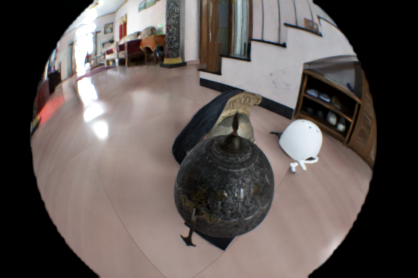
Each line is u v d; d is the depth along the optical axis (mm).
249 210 225
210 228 238
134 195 492
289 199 477
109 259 262
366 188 351
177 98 1220
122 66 3254
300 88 897
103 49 5700
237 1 2575
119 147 708
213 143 273
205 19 2247
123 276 222
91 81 2256
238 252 338
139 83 1661
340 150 693
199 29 2371
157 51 2765
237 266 298
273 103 1033
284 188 522
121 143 735
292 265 254
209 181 232
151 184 541
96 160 618
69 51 3929
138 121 919
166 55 2317
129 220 407
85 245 263
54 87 2633
